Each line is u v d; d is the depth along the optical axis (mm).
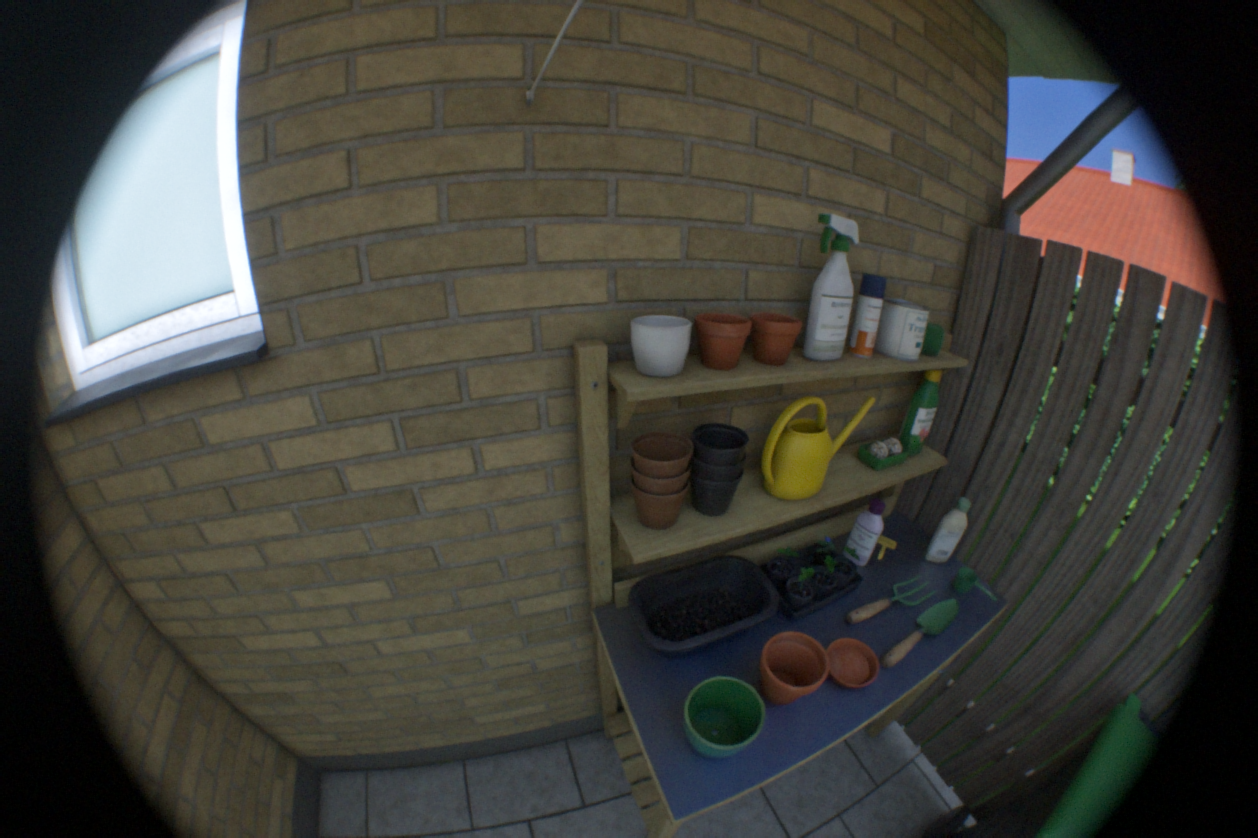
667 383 553
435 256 478
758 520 705
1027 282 664
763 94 496
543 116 433
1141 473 453
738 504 748
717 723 603
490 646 872
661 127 487
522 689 1005
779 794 1046
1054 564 669
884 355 751
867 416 943
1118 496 509
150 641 473
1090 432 574
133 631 428
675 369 571
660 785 513
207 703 590
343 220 408
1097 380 543
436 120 392
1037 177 602
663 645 658
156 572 471
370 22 284
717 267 628
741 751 558
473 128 414
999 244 707
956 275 832
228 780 523
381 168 395
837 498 760
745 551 908
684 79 456
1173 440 374
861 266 717
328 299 448
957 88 569
